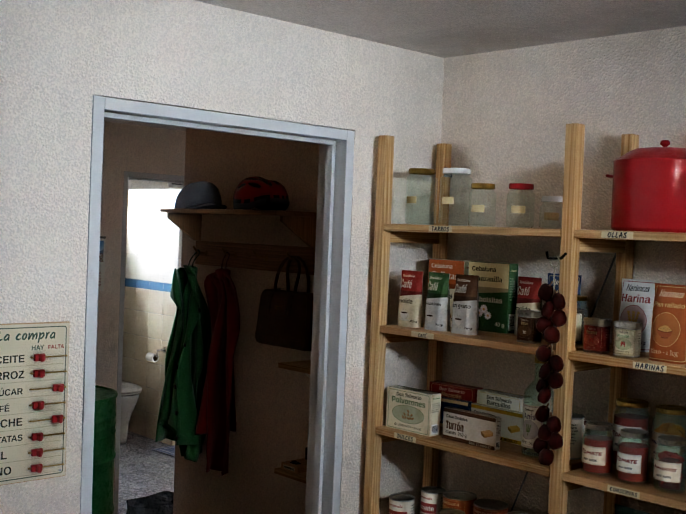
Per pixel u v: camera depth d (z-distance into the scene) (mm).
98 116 2241
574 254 2346
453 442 2652
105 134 5405
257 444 3742
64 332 2193
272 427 3676
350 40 2779
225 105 2488
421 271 2802
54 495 2207
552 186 2756
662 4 2250
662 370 2160
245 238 3813
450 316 2869
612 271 2610
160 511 4550
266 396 3704
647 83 2538
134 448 7347
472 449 2573
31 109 2127
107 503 4624
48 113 2155
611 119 2617
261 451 3723
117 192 5474
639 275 2550
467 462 2973
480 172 2949
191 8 2402
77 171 2211
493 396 2788
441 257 2997
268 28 2572
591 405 2652
